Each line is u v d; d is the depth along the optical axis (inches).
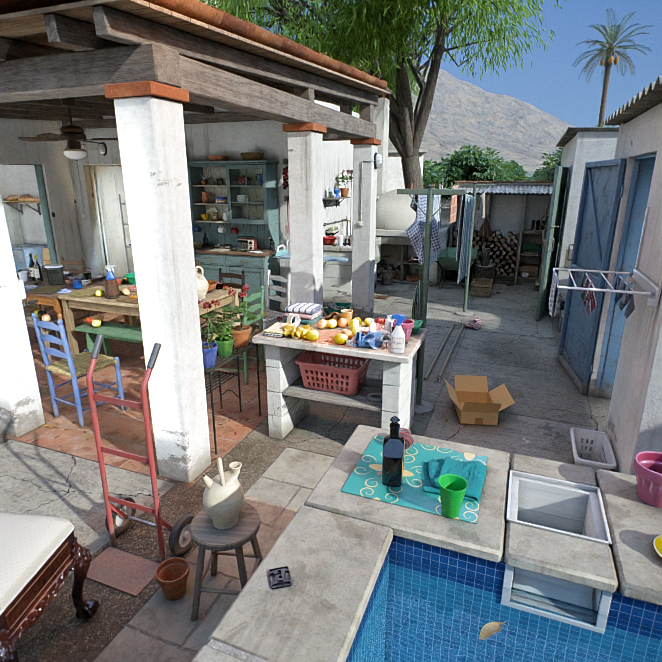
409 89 372.14
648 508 57.30
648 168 145.61
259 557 89.33
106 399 89.23
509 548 51.14
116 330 183.71
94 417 91.43
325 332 135.72
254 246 265.63
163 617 84.16
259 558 89.25
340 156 312.03
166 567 89.62
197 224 276.52
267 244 272.37
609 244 154.99
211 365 129.63
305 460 131.02
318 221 178.77
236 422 151.40
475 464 64.43
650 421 100.95
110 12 86.56
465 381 164.87
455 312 272.93
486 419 149.17
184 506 112.61
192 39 107.34
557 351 213.61
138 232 105.48
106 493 96.25
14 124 272.75
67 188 308.39
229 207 261.21
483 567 52.63
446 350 214.82
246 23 116.92
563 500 62.35
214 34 108.43
